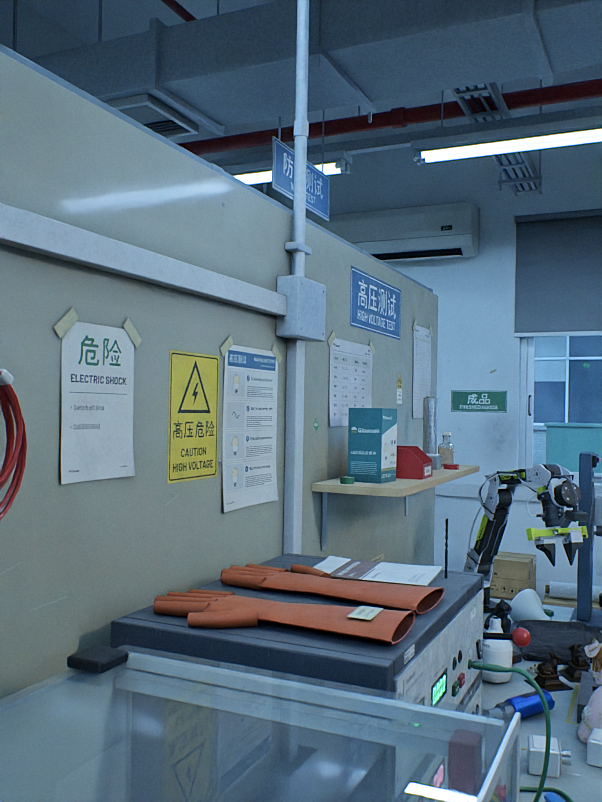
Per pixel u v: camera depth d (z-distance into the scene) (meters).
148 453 1.136
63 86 0.981
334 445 1.807
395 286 2.221
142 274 1.076
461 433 4.940
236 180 1.392
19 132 0.897
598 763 1.362
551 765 1.321
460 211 4.728
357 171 5.263
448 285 4.987
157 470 1.158
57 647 0.966
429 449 2.249
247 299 1.357
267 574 1.183
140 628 0.968
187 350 1.228
